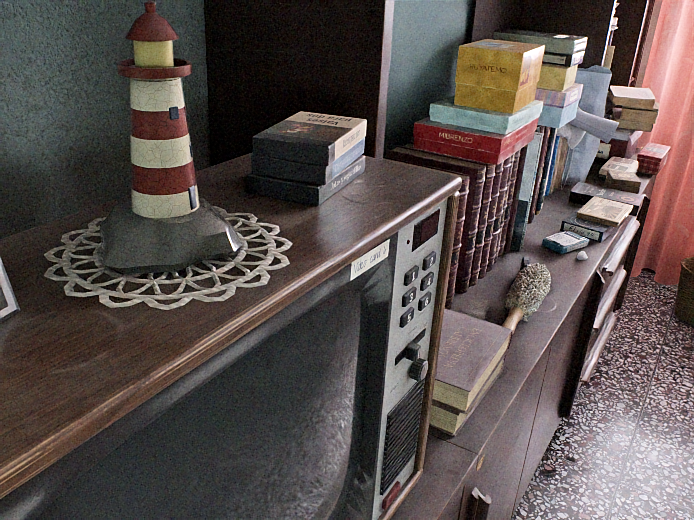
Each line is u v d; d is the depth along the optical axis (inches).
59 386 12.19
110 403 11.91
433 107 50.57
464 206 45.81
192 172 16.86
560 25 72.95
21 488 10.96
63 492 12.57
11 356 12.98
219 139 35.96
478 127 49.14
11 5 24.86
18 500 10.97
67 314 14.54
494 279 54.46
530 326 47.74
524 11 74.51
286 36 31.15
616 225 63.24
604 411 83.81
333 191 22.28
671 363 94.66
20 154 26.96
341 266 18.25
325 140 21.32
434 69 59.90
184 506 15.50
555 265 57.51
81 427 11.38
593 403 85.26
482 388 37.72
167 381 13.06
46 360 12.92
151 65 15.30
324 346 20.02
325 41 30.09
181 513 15.45
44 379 12.36
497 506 49.42
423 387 29.01
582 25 71.70
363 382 24.08
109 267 16.24
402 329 24.69
